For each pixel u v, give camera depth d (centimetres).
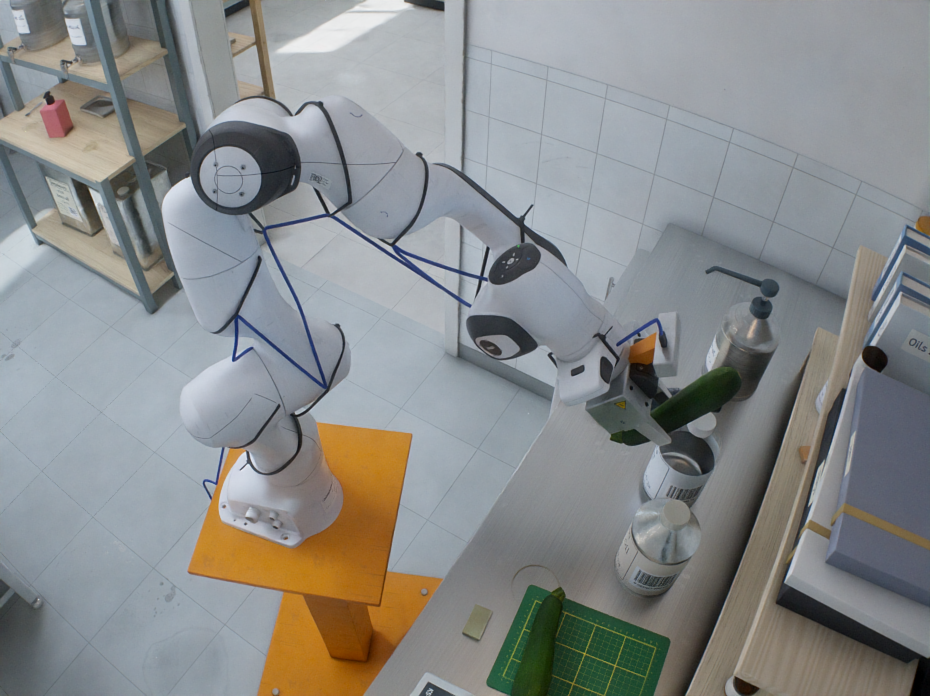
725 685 84.8
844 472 70.0
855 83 115.4
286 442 100.6
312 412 235.0
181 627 185.9
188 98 237.4
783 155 135.3
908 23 100.4
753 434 124.1
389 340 255.6
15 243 298.7
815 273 148.7
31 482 215.8
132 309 267.9
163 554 200.7
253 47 420.8
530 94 162.1
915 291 81.1
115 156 227.0
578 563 108.9
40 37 223.5
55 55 222.3
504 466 220.8
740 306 121.9
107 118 245.3
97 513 209.1
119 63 211.7
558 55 150.8
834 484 69.8
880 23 104.2
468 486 216.3
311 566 114.3
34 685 171.3
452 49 164.1
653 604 103.9
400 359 249.8
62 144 235.1
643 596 104.3
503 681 96.6
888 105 113.8
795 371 133.8
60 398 239.1
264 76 281.4
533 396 238.6
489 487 216.0
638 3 131.6
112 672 176.0
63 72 207.7
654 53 137.4
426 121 353.8
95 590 192.1
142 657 179.5
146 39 223.4
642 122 150.3
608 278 187.3
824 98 121.6
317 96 373.8
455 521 208.5
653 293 148.2
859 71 113.3
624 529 112.6
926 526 62.4
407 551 202.3
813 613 66.3
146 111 246.7
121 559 199.1
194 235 79.6
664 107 144.6
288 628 185.5
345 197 78.5
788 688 62.7
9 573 171.6
